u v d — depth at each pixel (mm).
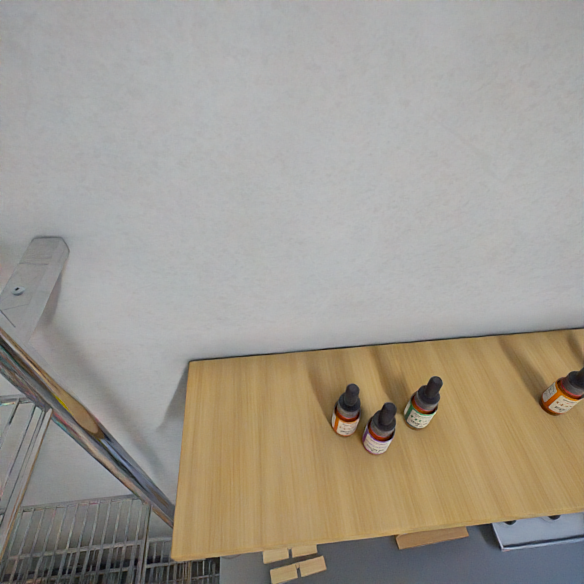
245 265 352
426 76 244
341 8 213
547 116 273
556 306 454
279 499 350
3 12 199
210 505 347
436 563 680
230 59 226
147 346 429
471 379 436
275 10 210
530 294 431
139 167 270
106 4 201
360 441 387
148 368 462
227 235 324
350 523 337
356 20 218
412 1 214
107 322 391
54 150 255
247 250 339
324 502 349
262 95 243
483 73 247
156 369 466
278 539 329
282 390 426
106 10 203
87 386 478
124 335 410
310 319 423
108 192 282
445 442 386
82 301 365
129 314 386
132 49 217
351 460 374
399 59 235
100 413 534
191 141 260
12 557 685
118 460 385
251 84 237
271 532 332
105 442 355
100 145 256
